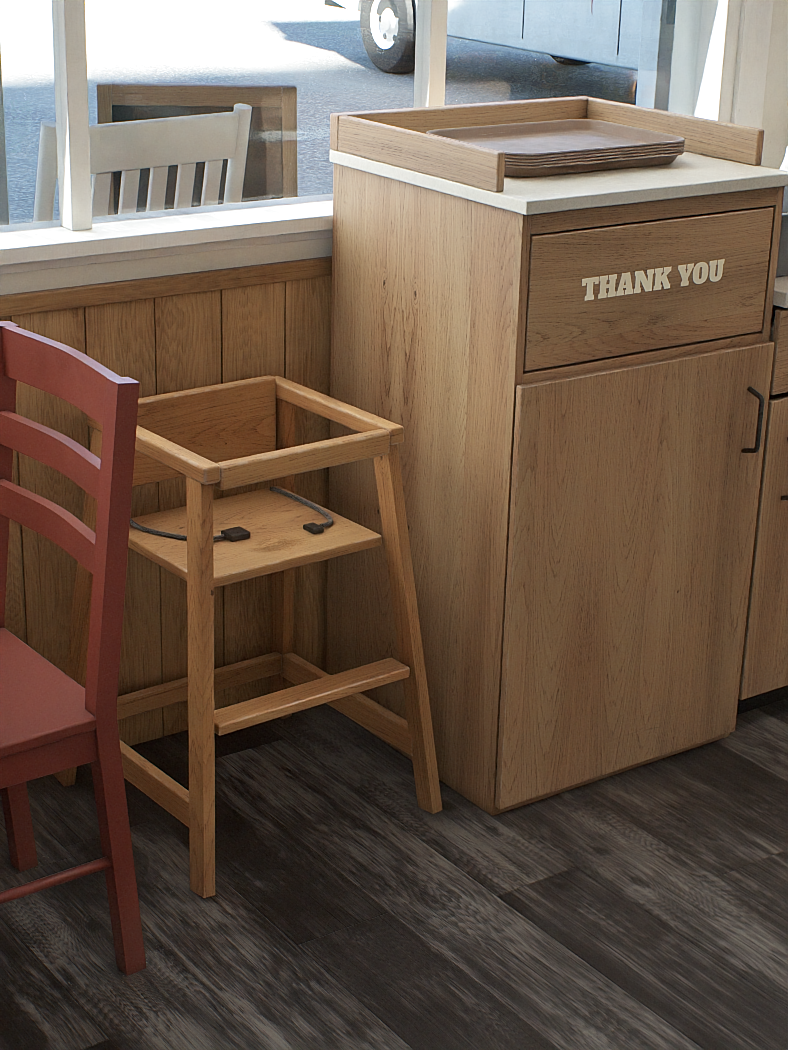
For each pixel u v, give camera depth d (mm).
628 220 3079
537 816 3332
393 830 3270
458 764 3389
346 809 3337
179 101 5501
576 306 3070
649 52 7200
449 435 3222
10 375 2798
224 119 3870
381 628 3524
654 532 3322
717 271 3238
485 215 3025
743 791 3441
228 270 3343
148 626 3488
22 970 2838
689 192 3113
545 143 3320
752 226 3255
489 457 3137
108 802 2710
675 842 3257
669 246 3152
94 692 2645
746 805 3391
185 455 2922
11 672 2786
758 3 3902
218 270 3338
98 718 2654
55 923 2963
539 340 3046
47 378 2721
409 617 3204
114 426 2526
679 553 3379
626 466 3229
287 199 3554
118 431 2530
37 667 2805
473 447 3170
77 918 2978
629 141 3370
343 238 3387
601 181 3106
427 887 3095
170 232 3226
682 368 3236
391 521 3161
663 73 7209
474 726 3323
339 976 2845
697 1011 2785
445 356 3189
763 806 3389
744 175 3202
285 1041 2688
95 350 3244
